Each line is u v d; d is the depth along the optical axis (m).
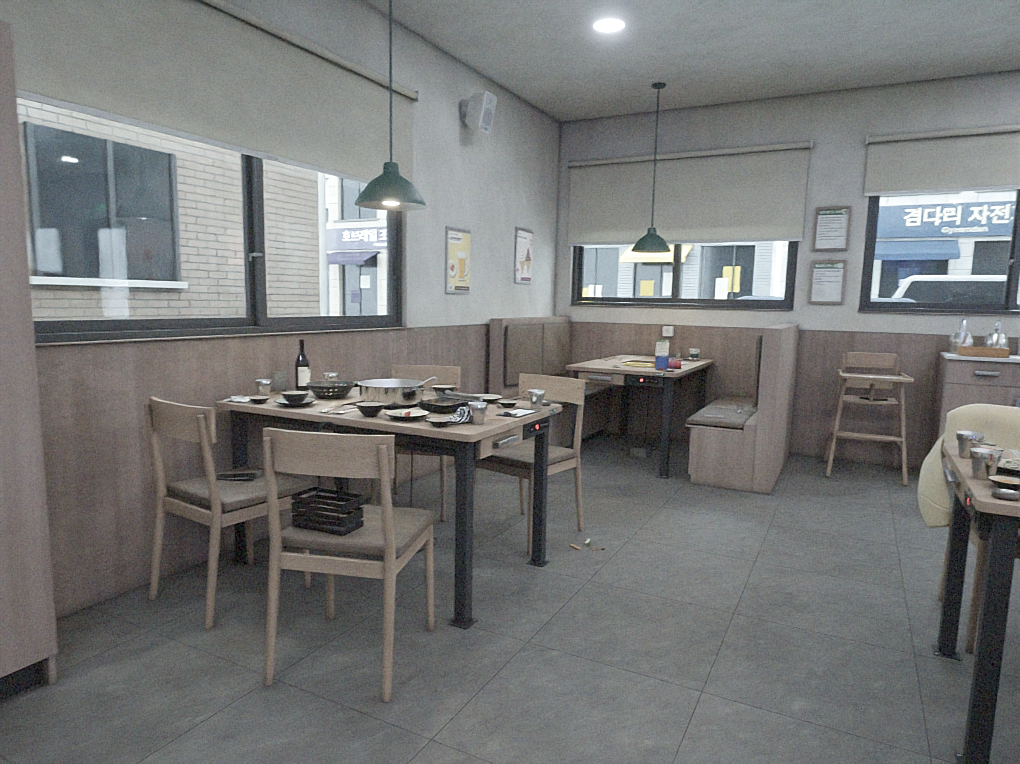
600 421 5.884
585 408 5.525
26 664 1.944
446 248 4.506
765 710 1.974
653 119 5.592
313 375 3.501
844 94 4.927
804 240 5.156
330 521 2.085
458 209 4.612
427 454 3.559
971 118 4.590
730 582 2.876
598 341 6.029
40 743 1.767
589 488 4.276
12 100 1.799
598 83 4.895
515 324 5.166
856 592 2.801
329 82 3.417
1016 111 4.472
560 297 6.156
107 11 2.413
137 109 2.536
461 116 4.551
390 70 2.745
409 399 2.829
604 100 5.306
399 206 2.960
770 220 5.236
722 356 5.535
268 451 1.963
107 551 2.589
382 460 1.896
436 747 1.782
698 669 2.187
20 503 1.896
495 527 3.510
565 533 3.441
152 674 2.096
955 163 4.644
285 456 1.959
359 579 2.831
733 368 5.505
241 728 1.844
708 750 1.792
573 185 5.968
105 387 2.531
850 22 3.756
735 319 5.456
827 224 5.061
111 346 2.539
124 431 2.611
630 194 5.734
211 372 2.943
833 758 1.770
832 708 1.990
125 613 2.490
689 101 5.288
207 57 2.785
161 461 2.574
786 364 4.523
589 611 2.581
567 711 1.950
